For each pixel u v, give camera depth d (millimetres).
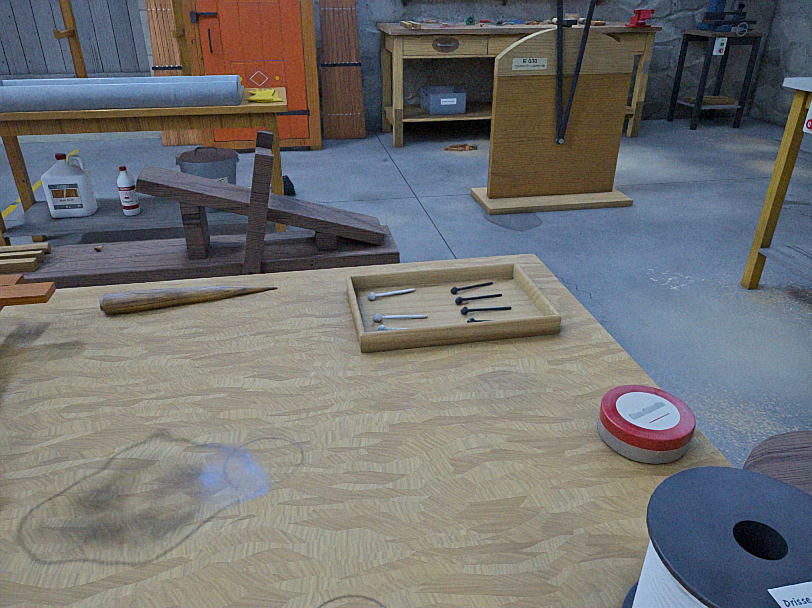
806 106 2363
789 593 316
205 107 2648
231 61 4473
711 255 3075
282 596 426
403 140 5206
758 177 4287
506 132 3544
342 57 5023
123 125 2655
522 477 528
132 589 430
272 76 4572
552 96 3498
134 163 4529
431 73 5423
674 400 576
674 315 2526
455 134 5414
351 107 5162
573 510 496
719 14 5389
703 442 569
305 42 4508
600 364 684
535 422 594
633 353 2269
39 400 621
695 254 3085
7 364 678
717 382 2108
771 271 2910
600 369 675
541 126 3567
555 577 440
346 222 1902
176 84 2602
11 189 3966
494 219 3518
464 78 5498
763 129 5655
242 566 447
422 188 4027
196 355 696
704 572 327
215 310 790
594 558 455
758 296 2681
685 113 6060
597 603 422
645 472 534
